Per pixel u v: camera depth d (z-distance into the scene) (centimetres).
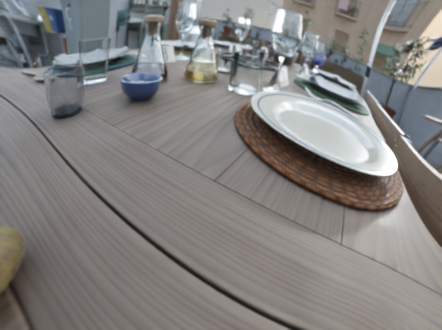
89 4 211.1
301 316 11.2
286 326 11.1
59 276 10.2
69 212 14.4
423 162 29.8
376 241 16.9
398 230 18.4
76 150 21.0
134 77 36.7
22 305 8.7
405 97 365.0
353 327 10.4
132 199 17.2
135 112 31.0
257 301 12.0
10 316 8.4
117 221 15.0
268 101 36.3
